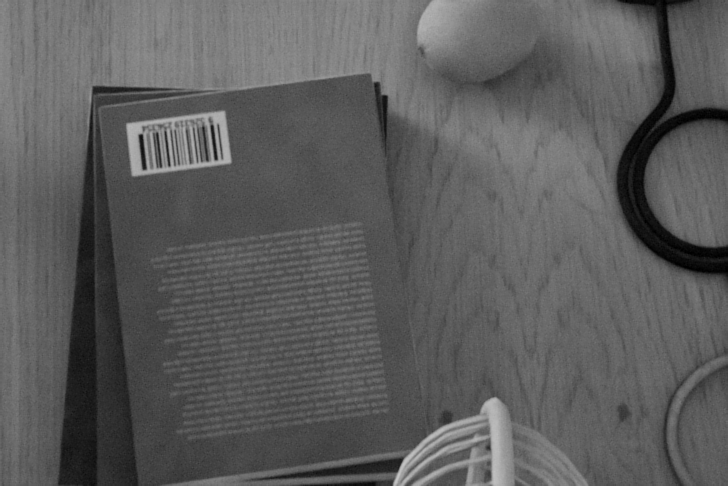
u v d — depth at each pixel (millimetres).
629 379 935
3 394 929
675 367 937
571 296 948
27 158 968
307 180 894
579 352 939
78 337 910
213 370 864
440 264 953
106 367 882
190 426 856
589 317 945
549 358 938
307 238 885
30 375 932
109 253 900
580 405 931
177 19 994
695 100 983
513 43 944
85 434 895
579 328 943
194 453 852
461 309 946
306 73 985
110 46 989
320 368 865
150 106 905
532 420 928
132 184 892
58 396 929
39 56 987
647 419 929
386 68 986
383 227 887
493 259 954
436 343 940
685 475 914
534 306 946
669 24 996
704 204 965
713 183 968
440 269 952
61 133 973
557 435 926
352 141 900
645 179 969
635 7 999
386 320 872
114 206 889
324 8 997
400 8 997
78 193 963
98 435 872
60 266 950
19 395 929
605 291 949
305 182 893
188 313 872
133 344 868
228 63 986
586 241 958
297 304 874
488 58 941
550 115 979
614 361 938
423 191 965
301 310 874
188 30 992
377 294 876
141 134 900
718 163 972
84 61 986
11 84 981
